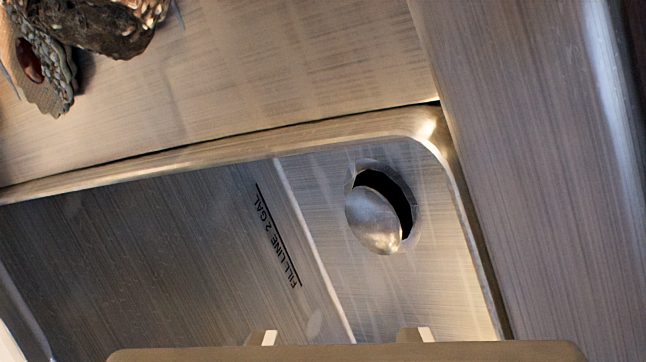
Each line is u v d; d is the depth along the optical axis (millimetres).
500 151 250
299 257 857
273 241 828
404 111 282
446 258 752
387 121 283
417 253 773
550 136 234
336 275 874
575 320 272
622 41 205
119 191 688
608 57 208
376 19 267
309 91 308
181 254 743
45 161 480
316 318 883
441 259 757
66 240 653
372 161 735
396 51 270
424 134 270
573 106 223
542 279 271
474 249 285
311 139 307
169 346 740
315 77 301
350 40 279
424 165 699
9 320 584
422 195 722
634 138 219
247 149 335
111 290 689
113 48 334
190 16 322
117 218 688
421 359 137
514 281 280
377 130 282
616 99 214
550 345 141
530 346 141
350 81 291
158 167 382
